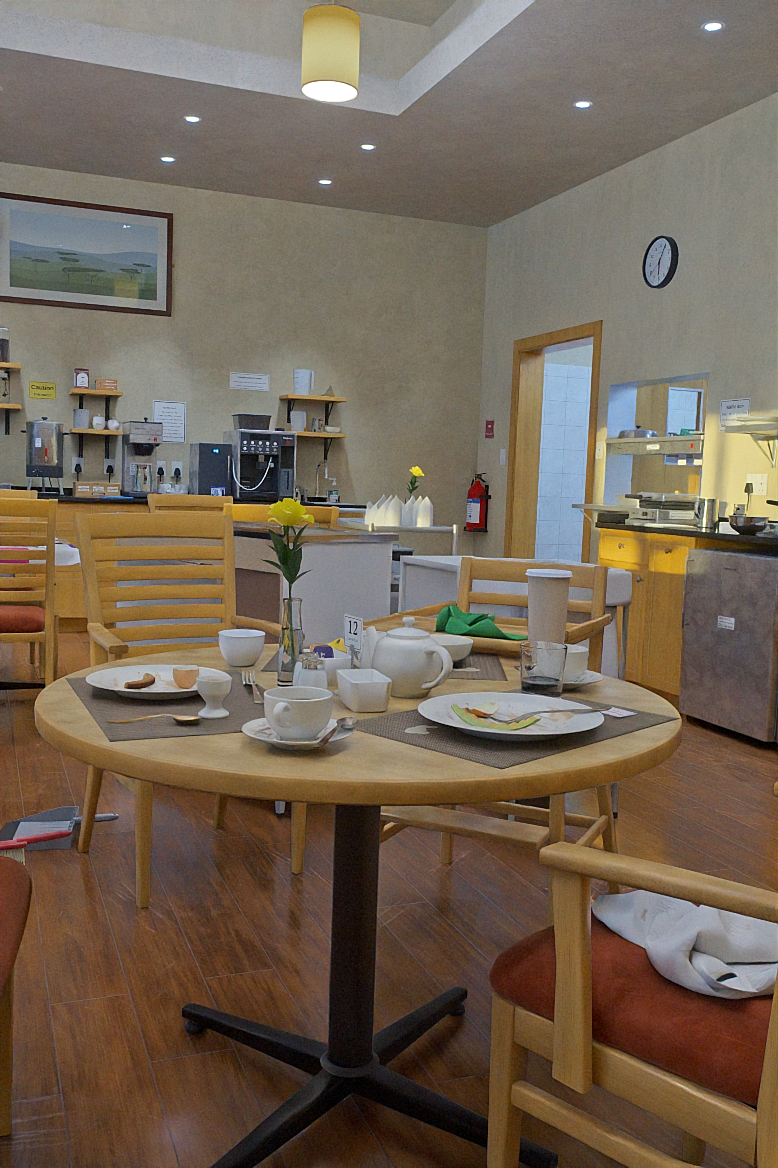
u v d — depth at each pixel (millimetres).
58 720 1504
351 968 1785
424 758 1366
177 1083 1869
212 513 6169
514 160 6669
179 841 3103
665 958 1276
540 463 8834
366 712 1620
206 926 2525
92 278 7396
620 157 6530
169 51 5459
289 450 7590
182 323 7661
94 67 5390
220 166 7032
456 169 6904
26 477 7390
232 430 7482
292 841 2879
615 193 6751
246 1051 1981
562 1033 1263
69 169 7232
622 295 6680
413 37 6224
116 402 7554
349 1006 1793
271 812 3404
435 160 6729
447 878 2889
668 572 5140
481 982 2292
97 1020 2074
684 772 4078
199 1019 2020
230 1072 1910
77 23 5287
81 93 5768
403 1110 1756
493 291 8349
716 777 4023
